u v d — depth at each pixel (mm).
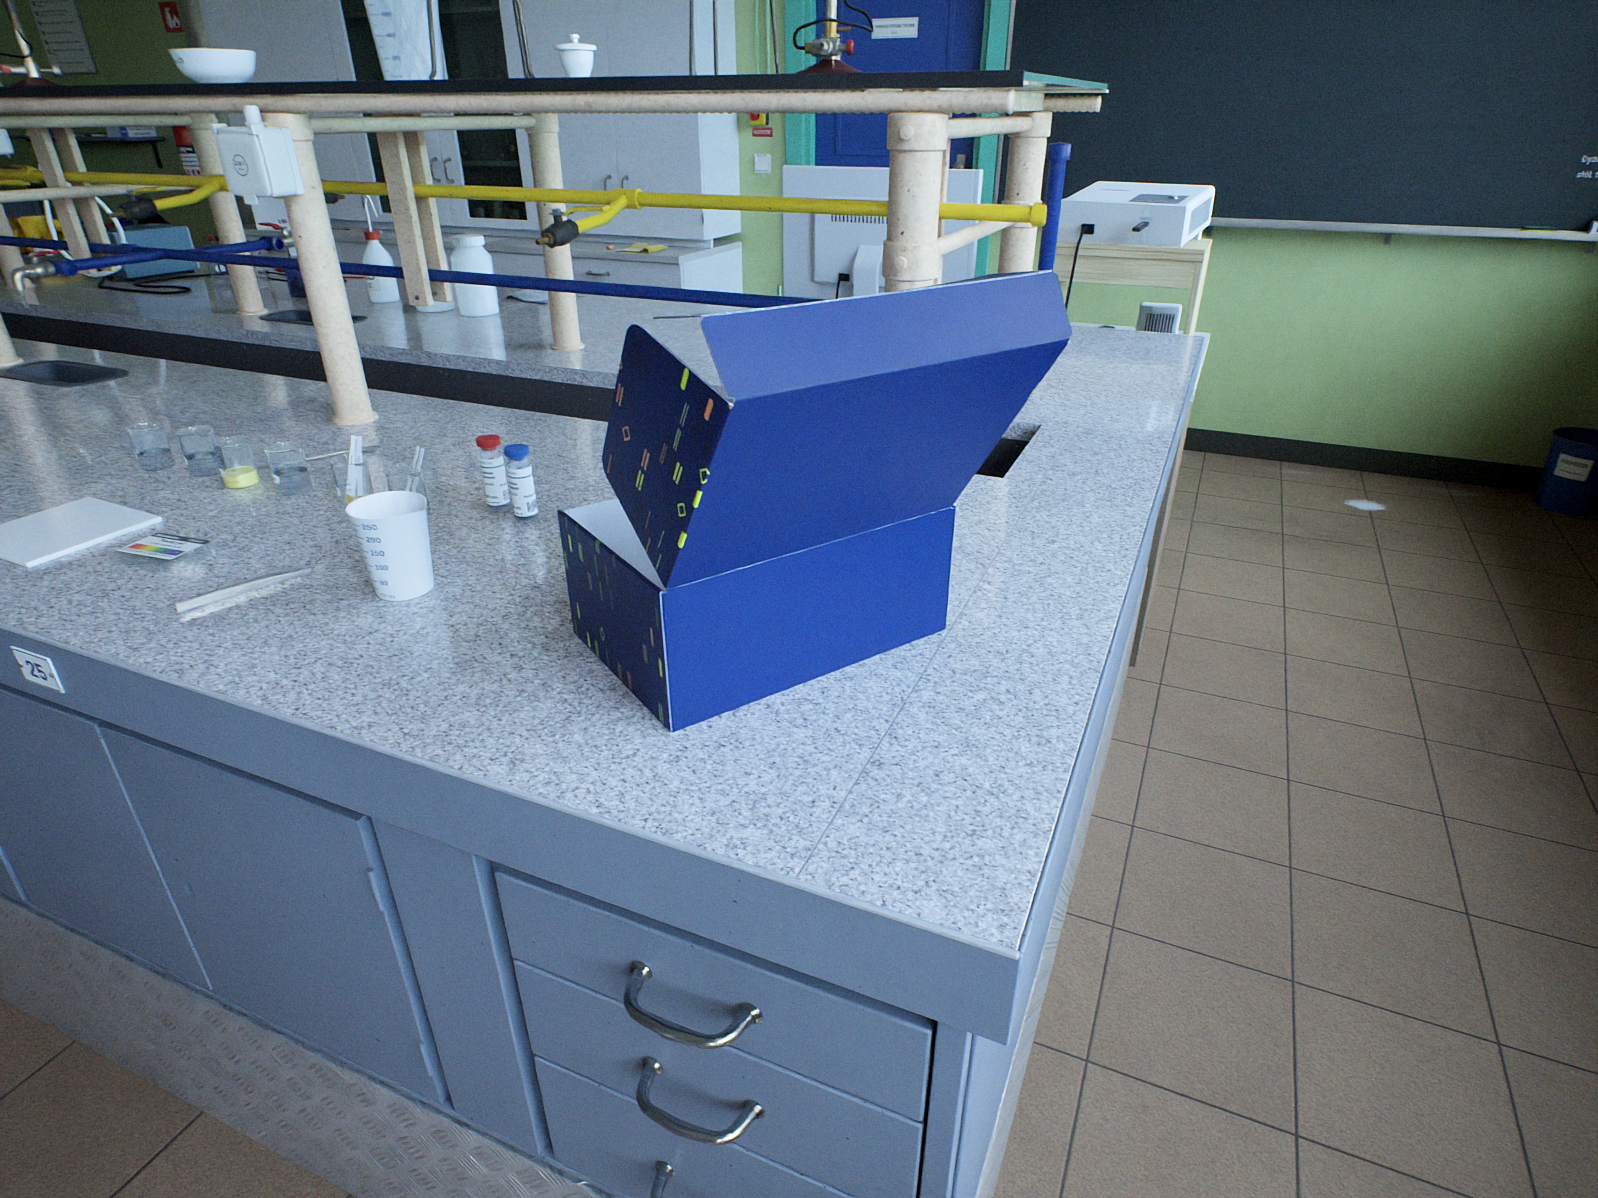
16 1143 1358
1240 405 3946
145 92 1382
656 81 1064
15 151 6368
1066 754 728
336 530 1118
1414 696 2385
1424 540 3245
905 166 981
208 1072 1314
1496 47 3128
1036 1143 1356
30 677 931
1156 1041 1504
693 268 4179
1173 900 1772
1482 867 1848
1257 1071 1457
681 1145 864
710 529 652
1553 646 2605
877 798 682
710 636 737
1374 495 3623
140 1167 1327
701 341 2024
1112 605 946
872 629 843
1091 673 832
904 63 3944
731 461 591
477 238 2201
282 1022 1125
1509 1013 1550
